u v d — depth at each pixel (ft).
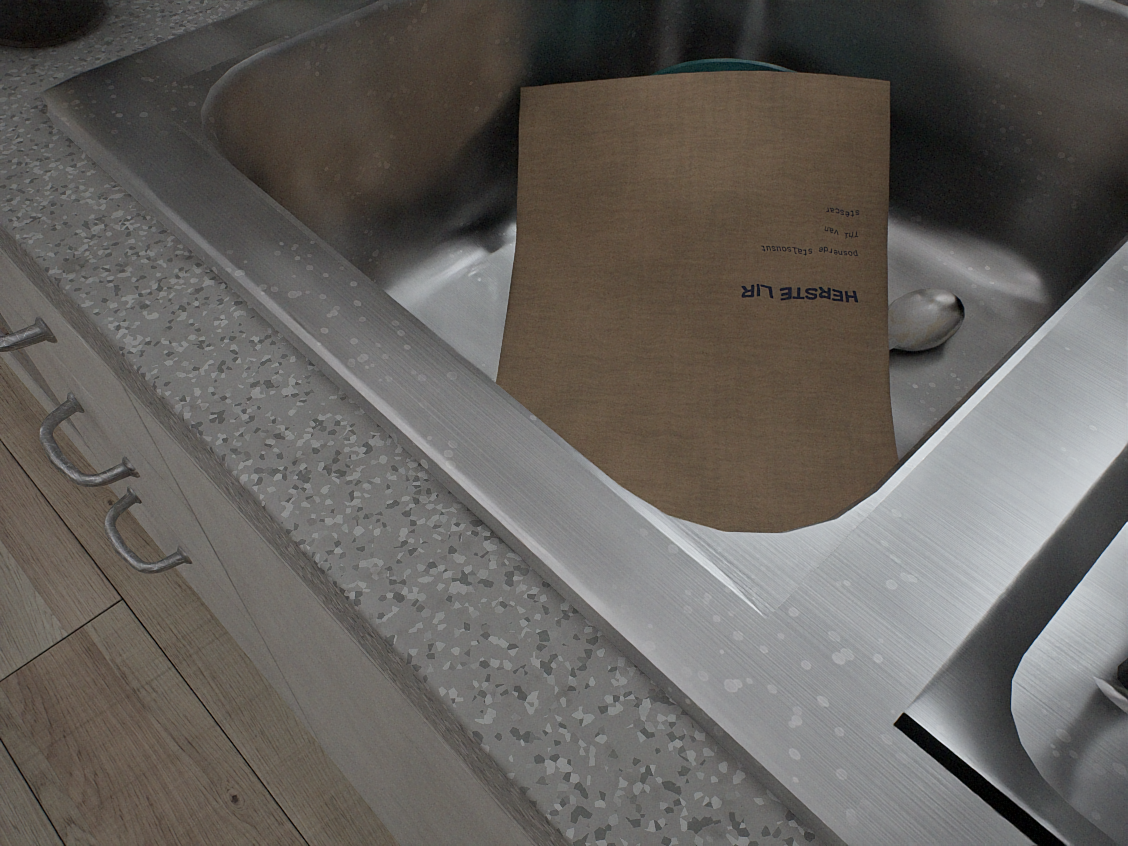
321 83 1.491
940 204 1.911
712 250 1.688
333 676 1.856
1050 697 0.823
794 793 0.740
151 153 1.237
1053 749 0.795
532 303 1.763
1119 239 1.638
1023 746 0.795
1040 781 0.773
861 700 0.788
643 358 1.690
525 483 0.920
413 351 1.027
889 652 0.816
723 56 2.090
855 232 1.696
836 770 0.752
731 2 2.001
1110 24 1.531
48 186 1.214
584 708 0.795
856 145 1.708
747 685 0.795
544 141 1.801
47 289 1.194
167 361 1.032
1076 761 0.789
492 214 1.936
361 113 1.579
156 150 1.241
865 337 1.671
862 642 0.821
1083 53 1.581
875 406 1.630
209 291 1.101
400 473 0.943
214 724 3.756
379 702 1.576
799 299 1.676
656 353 1.688
